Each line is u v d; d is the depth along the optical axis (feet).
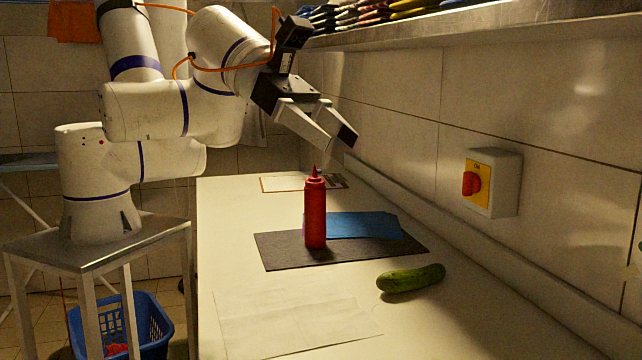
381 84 5.247
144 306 7.413
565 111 2.643
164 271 9.792
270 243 3.872
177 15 3.651
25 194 8.748
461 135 3.712
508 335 2.590
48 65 8.339
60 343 7.578
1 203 8.679
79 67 8.474
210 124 2.657
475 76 3.471
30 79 8.319
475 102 3.494
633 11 1.126
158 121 2.482
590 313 2.484
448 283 3.195
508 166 2.974
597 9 1.224
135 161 3.827
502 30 1.690
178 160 4.015
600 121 2.417
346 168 6.518
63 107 8.563
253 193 5.383
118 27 2.614
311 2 8.037
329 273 3.349
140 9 2.736
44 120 8.533
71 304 8.792
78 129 3.613
